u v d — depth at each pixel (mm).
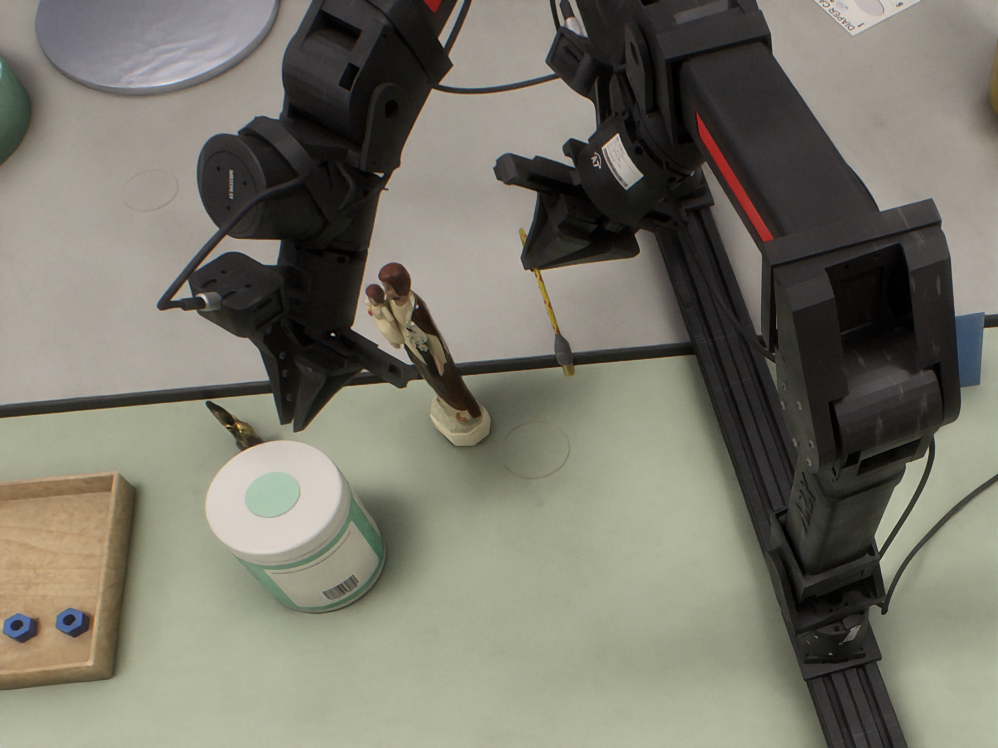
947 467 1068
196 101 1242
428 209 1185
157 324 1126
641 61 643
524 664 989
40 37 1264
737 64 607
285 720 968
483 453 1071
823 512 705
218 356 1112
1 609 1001
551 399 1095
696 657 992
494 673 985
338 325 828
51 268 1152
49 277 1148
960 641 1000
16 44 1273
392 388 1099
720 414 1053
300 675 984
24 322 1126
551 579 1021
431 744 960
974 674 988
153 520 1041
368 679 983
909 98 1249
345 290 814
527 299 1141
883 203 1192
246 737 962
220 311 744
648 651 994
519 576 1022
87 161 1208
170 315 1131
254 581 1018
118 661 988
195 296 745
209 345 1117
